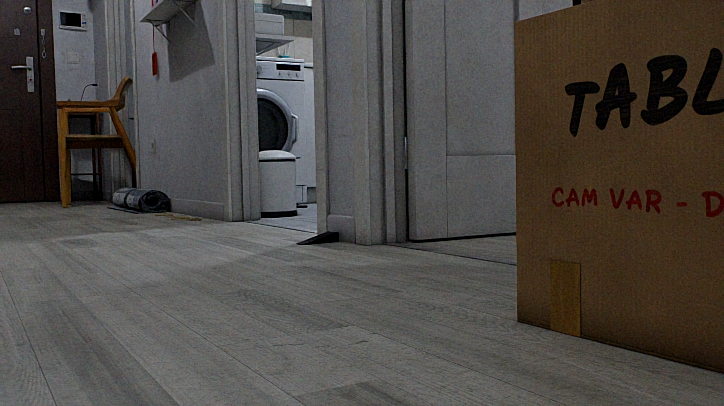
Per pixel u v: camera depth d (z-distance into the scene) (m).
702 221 0.694
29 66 5.194
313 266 1.494
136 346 0.839
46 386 0.688
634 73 0.754
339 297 1.129
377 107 1.877
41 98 5.292
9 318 1.019
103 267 1.548
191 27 3.204
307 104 4.144
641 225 0.755
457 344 0.816
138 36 4.132
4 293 1.235
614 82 0.777
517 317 0.927
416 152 1.892
